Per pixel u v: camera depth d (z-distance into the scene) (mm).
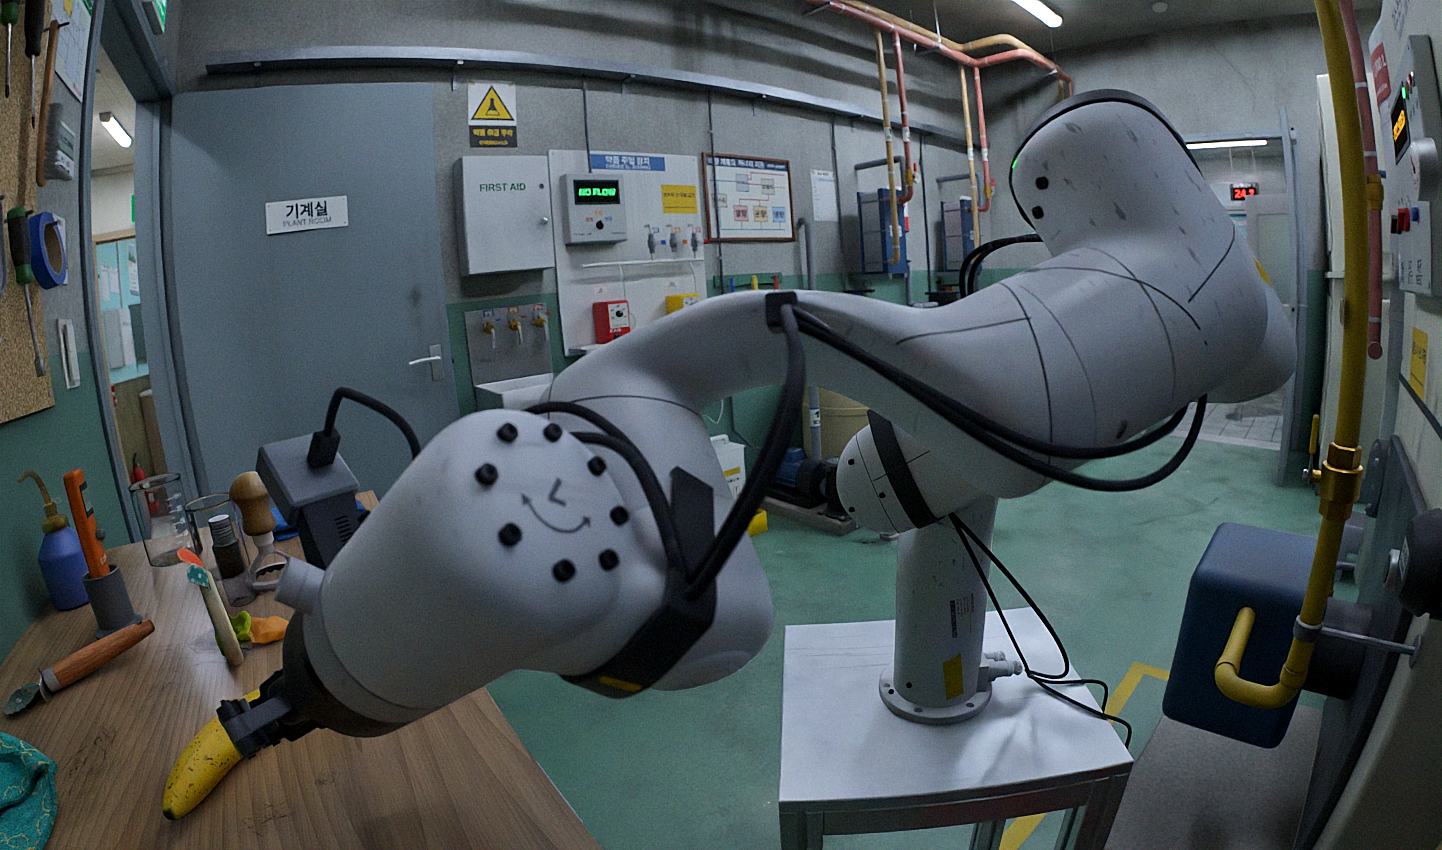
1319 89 2034
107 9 835
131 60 1117
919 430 255
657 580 191
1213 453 3358
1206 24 3022
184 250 1555
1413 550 360
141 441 3973
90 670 358
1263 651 778
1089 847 488
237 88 1575
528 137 2430
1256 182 6134
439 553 147
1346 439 508
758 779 1374
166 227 1529
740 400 3304
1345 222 476
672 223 2907
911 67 3982
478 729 379
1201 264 204
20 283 461
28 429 521
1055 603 2018
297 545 716
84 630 436
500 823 294
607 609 175
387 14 1962
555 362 2637
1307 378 3032
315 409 1923
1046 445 202
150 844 216
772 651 1952
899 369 209
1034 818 1116
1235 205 7204
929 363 217
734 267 3191
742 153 3143
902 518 488
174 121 1450
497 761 347
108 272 3448
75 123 687
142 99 1369
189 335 1602
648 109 2769
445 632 156
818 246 3555
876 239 3535
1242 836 816
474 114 2266
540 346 2575
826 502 3131
